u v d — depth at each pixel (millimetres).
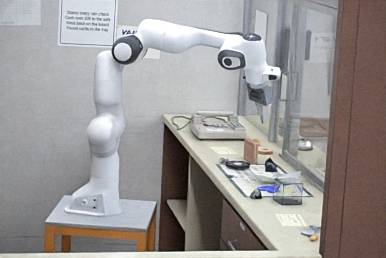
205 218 4617
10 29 4951
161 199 5222
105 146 3958
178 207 5092
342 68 2501
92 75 5070
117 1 5019
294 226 3351
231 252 2576
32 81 5020
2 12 4927
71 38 5014
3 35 4950
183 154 5196
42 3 4955
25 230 5163
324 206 2588
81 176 5161
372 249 2612
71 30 5006
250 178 3944
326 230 2578
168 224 5255
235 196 3678
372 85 2524
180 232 5276
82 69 5054
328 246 2588
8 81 4999
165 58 5121
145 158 5205
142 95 5137
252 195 3658
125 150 5177
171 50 3889
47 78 5031
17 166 5090
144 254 2526
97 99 3977
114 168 4031
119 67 3964
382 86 2529
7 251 5167
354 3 2474
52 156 5113
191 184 4572
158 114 5171
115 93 3968
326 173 2575
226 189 3776
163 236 5263
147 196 5247
